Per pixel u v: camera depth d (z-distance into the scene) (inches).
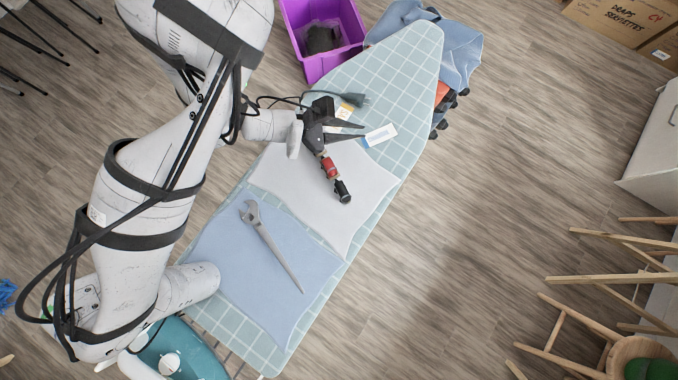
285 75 67.34
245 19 7.79
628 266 57.98
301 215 26.44
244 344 23.91
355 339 54.39
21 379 52.25
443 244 58.66
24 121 64.04
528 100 66.45
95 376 52.50
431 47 30.78
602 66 68.77
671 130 55.66
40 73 66.88
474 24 71.18
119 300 11.65
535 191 61.43
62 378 52.37
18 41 63.20
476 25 71.12
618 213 60.49
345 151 27.93
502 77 67.79
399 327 54.95
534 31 70.89
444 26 47.68
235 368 53.05
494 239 58.99
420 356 53.82
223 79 8.05
